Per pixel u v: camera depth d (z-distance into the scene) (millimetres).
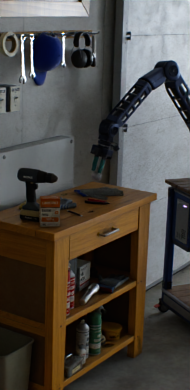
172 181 4478
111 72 4325
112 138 3940
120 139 4347
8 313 3493
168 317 4629
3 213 3485
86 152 4241
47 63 3662
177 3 4745
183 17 4843
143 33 4447
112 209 3610
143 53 4484
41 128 3856
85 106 4159
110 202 3734
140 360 4053
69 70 3977
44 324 3383
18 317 3462
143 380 3831
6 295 3480
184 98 4163
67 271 3376
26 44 3642
